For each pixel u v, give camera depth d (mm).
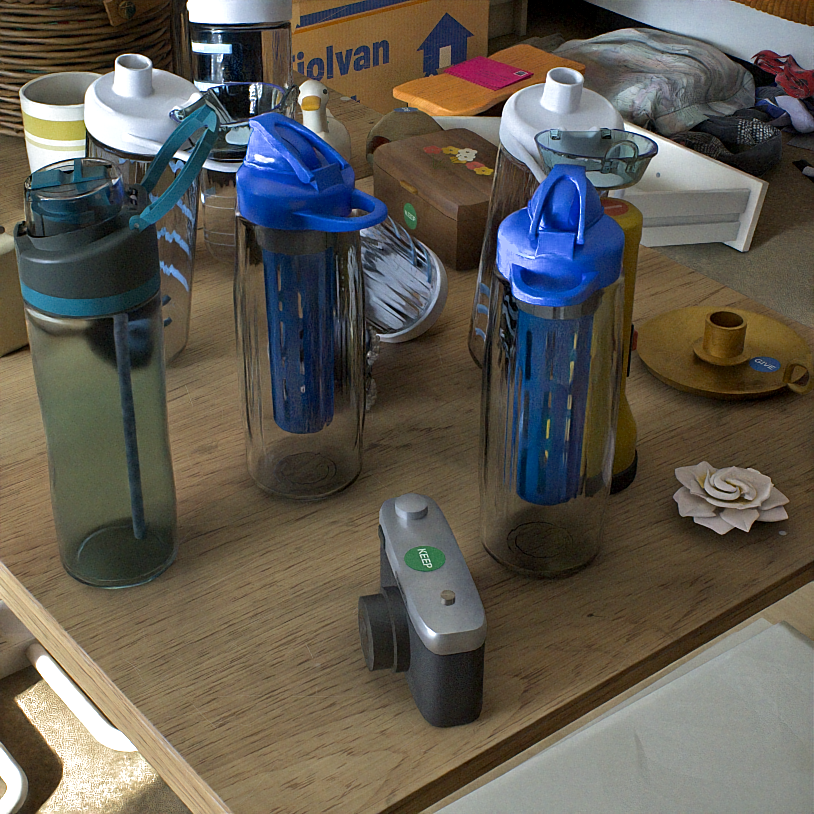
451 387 1110
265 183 888
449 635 793
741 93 3347
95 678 874
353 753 811
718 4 3375
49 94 1342
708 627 906
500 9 3794
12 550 950
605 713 740
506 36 3830
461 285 1237
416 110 1387
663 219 2730
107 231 811
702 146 3130
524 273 830
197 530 968
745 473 988
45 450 1039
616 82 3284
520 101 999
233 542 958
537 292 800
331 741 818
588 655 876
